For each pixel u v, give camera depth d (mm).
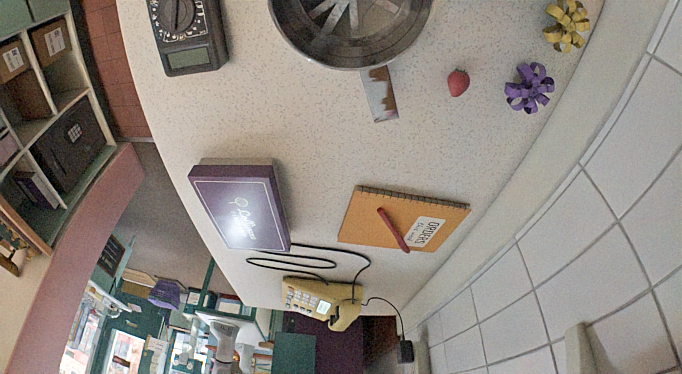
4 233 475
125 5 161
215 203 334
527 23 195
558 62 221
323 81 255
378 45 187
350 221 415
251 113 280
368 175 357
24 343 408
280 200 363
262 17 202
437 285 575
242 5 191
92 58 858
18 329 411
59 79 782
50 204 726
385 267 565
